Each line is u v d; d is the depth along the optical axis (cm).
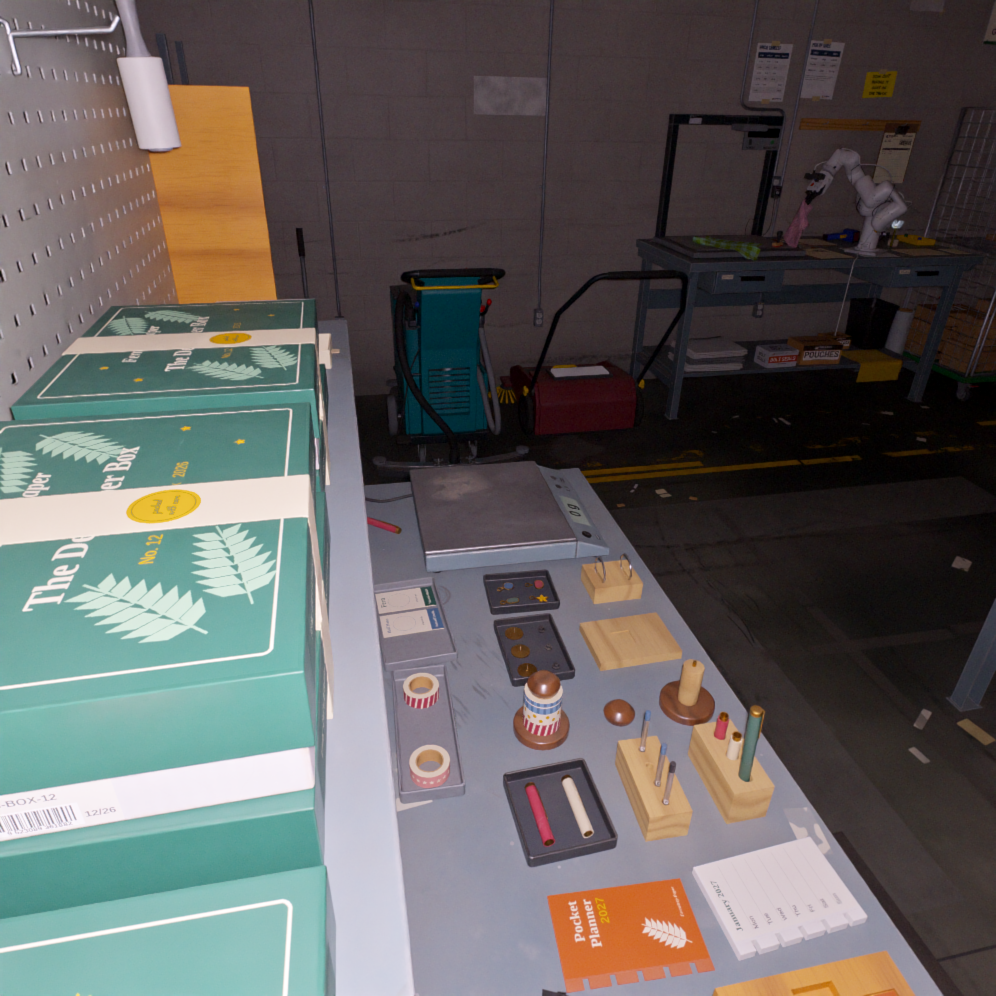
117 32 99.0
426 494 132.0
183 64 337.9
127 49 86.8
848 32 396.0
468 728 89.4
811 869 72.6
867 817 182.2
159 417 49.3
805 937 67.3
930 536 304.1
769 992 61.4
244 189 117.6
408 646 102.3
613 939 66.9
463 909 69.3
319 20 342.0
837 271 466.0
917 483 347.6
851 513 320.3
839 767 195.9
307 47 346.1
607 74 380.2
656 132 399.8
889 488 342.4
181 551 34.8
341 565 59.5
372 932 33.2
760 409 429.7
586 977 64.0
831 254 390.4
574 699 94.1
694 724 90.3
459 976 64.0
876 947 66.9
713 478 348.1
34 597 31.4
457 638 104.4
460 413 339.5
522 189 399.2
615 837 74.5
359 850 36.9
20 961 25.0
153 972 24.8
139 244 100.5
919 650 239.3
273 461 43.6
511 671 96.3
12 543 35.1
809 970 63.0
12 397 58.7
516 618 106.5
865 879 166.8
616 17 368.2
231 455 44.3
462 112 374.2
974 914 160.6
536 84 375.2
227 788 30.2
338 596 55.8
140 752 27.8
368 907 34.3
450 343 317.0
